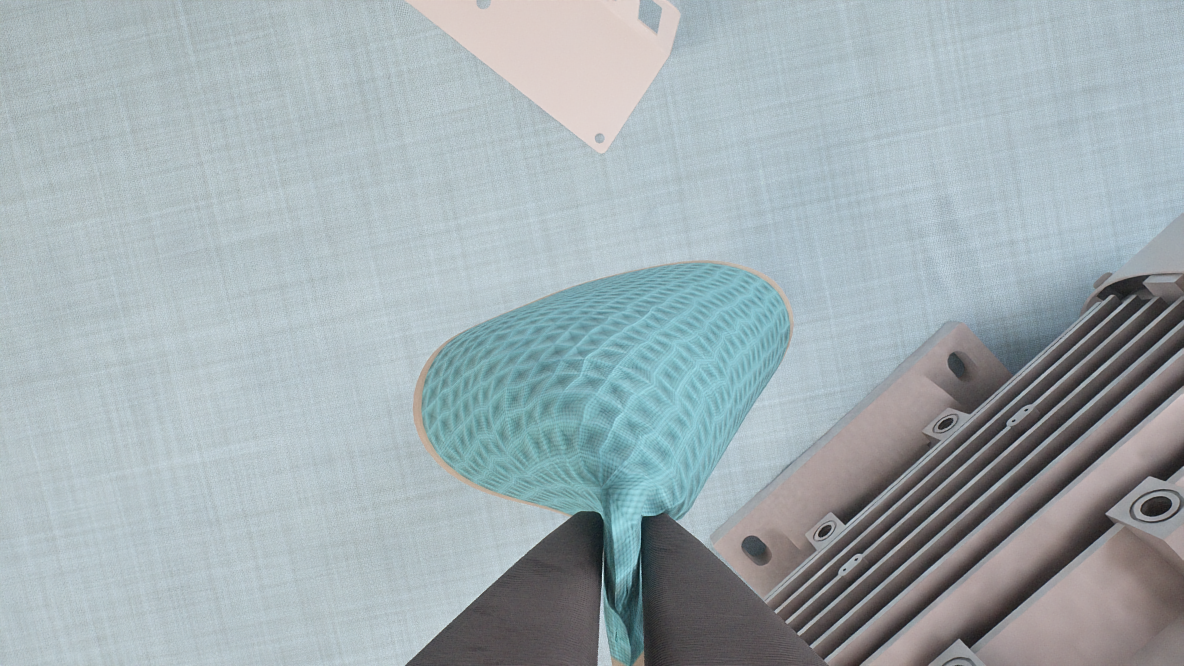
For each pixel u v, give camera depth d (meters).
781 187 0.297
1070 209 0.293
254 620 0.319
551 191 0.300
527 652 0.072
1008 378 0.288
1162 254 0.215
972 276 0.297
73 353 0.313
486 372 0.145
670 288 0.188
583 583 0.084
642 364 0.128
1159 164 0.291
